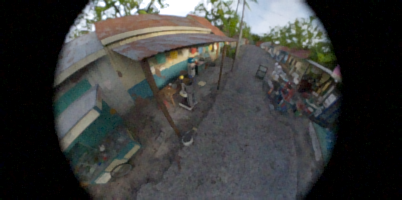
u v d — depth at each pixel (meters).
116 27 1.325
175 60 3.666
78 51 0.638
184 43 0.887
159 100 1.114
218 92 3.872
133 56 0.568
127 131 1.596
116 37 1.234
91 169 0.592
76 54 0.593
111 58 1.443
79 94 0.930
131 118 2.738
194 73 4.938
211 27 5.270
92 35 1.060
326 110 1.245
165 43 0.937
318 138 1.312
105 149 1.065
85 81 1.022
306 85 3.532
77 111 0.423
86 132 1.189
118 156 1.096
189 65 4.422
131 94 2.462
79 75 0.813
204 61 5.136
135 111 2.831
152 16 2.635
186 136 1.970
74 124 0.312
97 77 1.275
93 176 0.540
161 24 2.238
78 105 0.483
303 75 3.429
